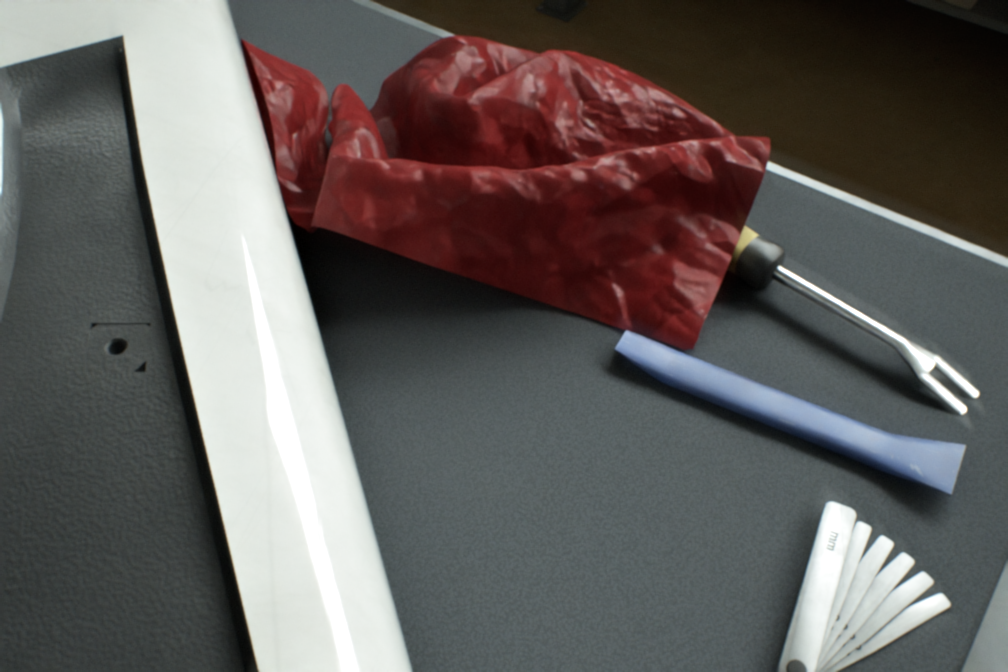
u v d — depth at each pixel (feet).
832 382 1.944
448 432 1.872
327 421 1.374
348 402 1.914
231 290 1.447
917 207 6.146
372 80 2.512
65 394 1.357
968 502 1.784
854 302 2.069
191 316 1.406
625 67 6.989
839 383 1.943
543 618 1.650
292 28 2.646
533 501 1.783
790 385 1.940
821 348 1.995
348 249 2.158
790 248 2.162
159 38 1.796
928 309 2.058
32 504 1.257
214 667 1.134
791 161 6.399
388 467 1.826
